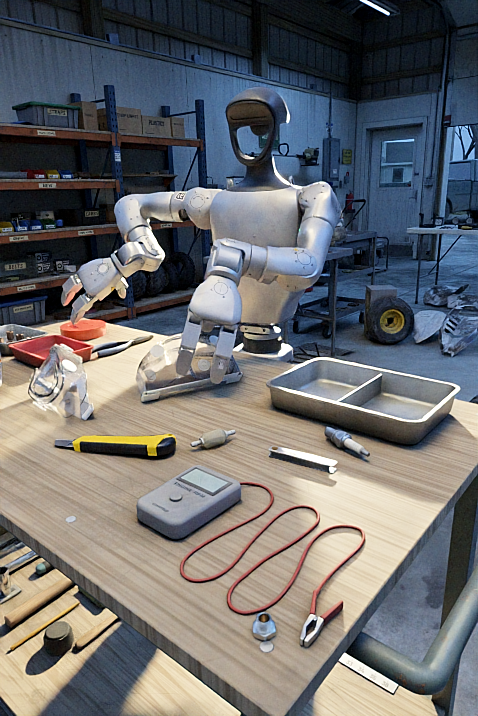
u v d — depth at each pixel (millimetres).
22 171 4056
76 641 1058
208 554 481
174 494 533
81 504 565
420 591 1506
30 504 568
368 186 8763
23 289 4046
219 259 864
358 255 7290
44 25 4549
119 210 1210
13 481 615
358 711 911
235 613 413
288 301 1123
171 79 5475
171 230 5772
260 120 1036
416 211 8209
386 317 3954
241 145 6486
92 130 4250
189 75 5650
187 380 932
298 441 693
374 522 520
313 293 5901
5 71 4191
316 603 420
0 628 1109
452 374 3234
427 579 1551
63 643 1037
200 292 834
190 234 6089
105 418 782
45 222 4268
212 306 825
